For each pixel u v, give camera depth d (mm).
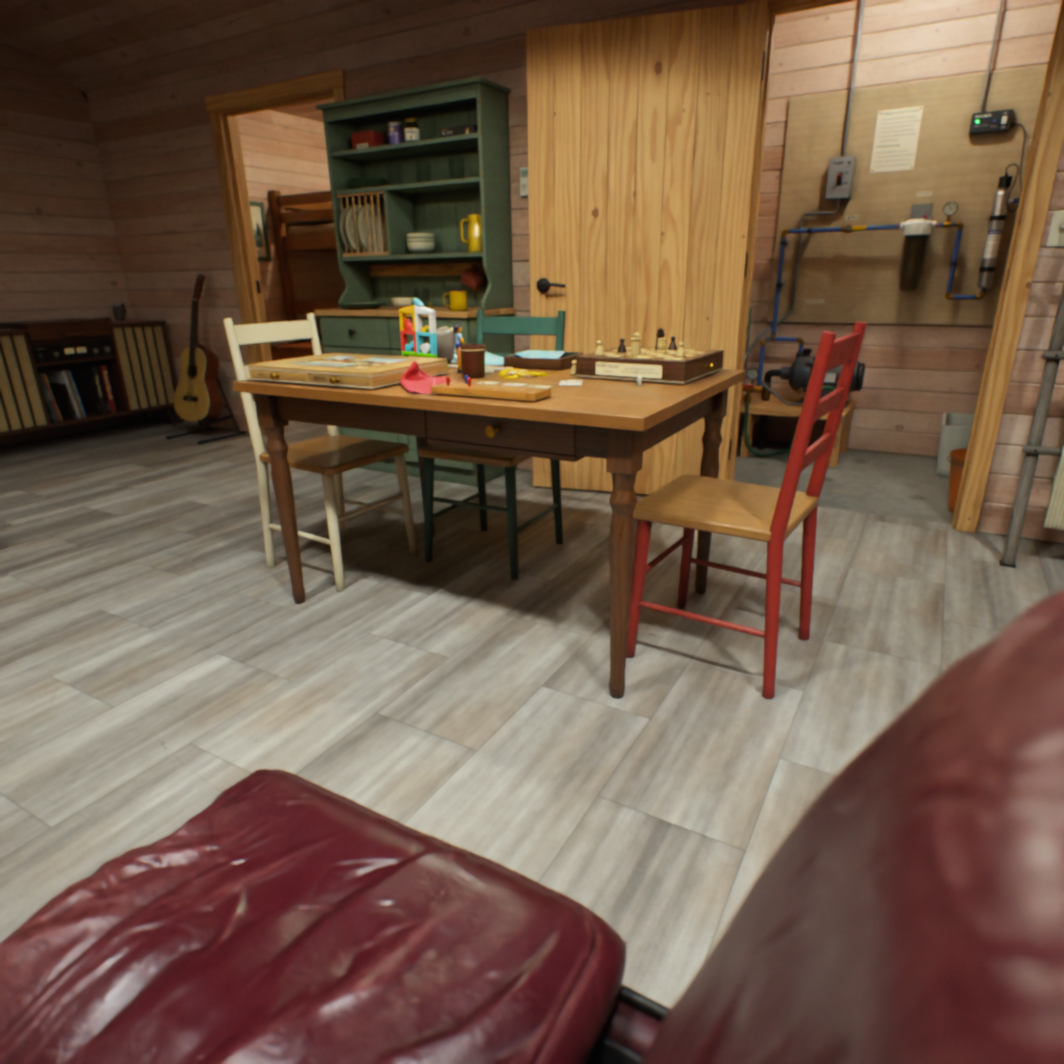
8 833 1368
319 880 594
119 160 4772
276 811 672
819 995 201
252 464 4095
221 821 657
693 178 2863
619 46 2780
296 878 597
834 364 1562
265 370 2075
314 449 2494
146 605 2326
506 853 1302
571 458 1624
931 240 3692
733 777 1490
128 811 1420
